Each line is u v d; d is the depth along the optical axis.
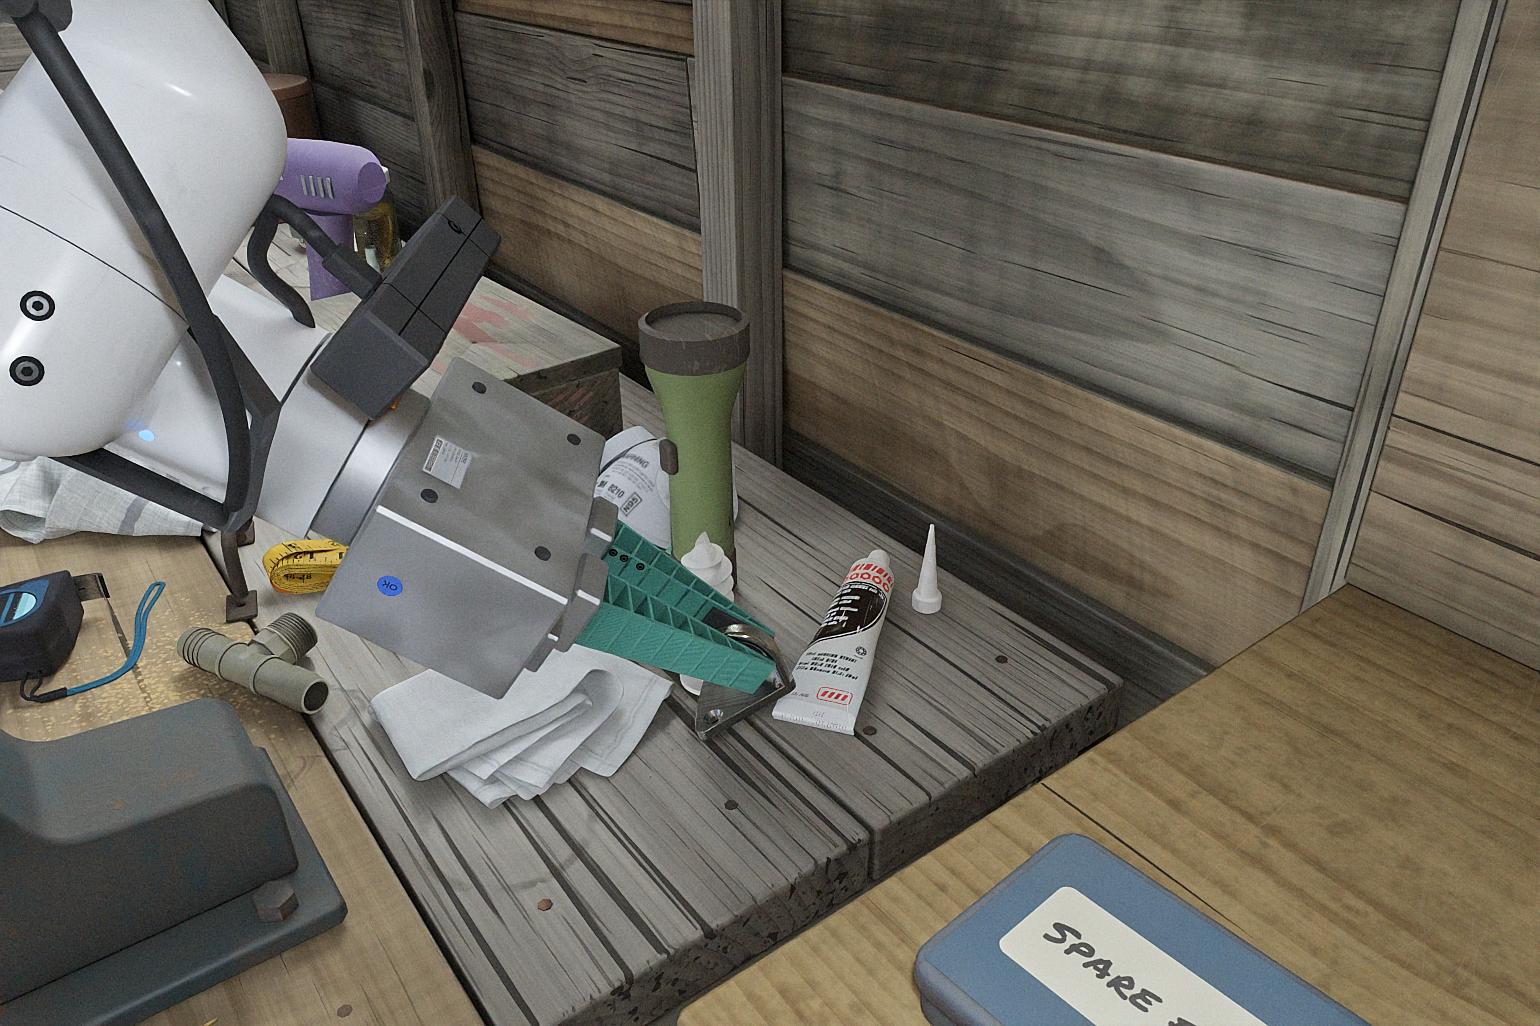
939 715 0.599
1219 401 0.585
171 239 0.278
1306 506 0.554
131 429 0.382
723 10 0.738
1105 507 0.666
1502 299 0.403
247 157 0.338
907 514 0.814
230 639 0.627
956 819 0.569
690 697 0.613
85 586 0.676
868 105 0.719
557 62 1.034
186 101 0.320
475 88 1.204
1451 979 0.314
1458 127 0.408
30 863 0.414
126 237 0.314
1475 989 0.311
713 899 0.492
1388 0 0.457
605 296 1.109
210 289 0.353
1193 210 0.557
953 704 0.607
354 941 0.473
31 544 0.759
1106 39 0.571
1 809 0.403
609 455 0.767
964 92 0.662
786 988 0.314
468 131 1.238
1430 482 0.444
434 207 1.272
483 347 0.793
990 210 0.667
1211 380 0.584
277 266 1.299
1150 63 0.556
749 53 0.755
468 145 1.244
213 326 0.299
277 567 0.691
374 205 0.918
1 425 0.303
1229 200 0.539
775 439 0.911
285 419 0.393
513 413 0.472
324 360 0.348
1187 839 0.361
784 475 0.837
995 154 0.648
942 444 0.768
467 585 0.393
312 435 0.396
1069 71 0.597
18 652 0.615
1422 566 0.457
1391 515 0.461
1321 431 0.543
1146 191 0.575
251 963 0.457
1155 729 0.408
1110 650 0.693
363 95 1.509
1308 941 0.326
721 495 0.660
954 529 0.778
